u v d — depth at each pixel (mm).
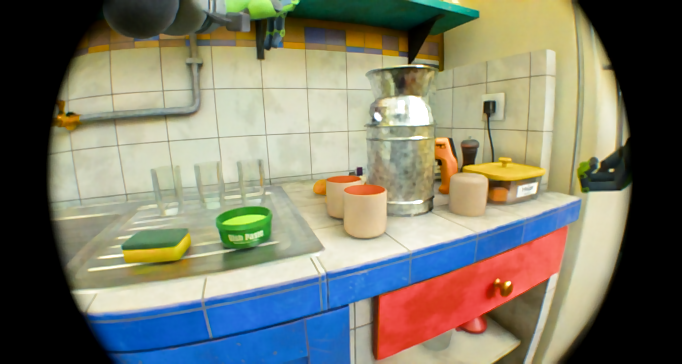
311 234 460
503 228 476
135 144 708
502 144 766
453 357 698
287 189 806
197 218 579
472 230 459
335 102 915
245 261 376
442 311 457
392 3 732
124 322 259
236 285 320
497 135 779
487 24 831
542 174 597
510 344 713
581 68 585
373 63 943
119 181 706
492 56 836
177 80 722
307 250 405
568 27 583
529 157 687
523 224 502
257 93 814
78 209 625
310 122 895
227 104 787
